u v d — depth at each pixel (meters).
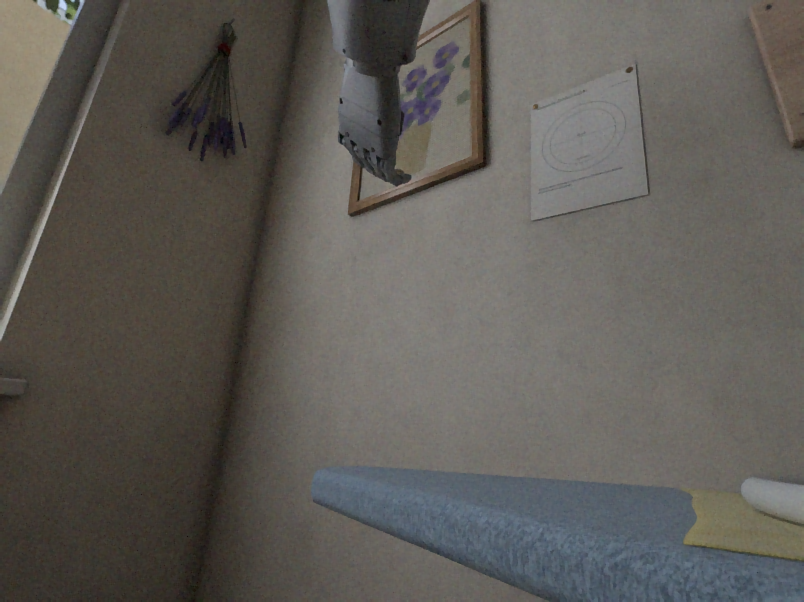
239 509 0.784
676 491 0.312
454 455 0.553
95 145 0.768
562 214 0.561
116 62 0.821
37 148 0.792
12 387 0.596
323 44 1.145
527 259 0.573
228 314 0.937
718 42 0.504
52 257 0.689
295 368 0.807
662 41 0.548
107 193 0.772
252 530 0.746
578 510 0.187
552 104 0.622
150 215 0.830
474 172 0.678
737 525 0.162
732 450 0.387
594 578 0.135
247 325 0.957
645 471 0.422
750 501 0.201
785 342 0.386
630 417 0.444
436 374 0.607
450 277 0.644
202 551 0.812
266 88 1.135
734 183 0.449
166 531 0.766
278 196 1.047
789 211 0.413
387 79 0.387
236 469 0.825
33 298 0.661
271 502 0.737
